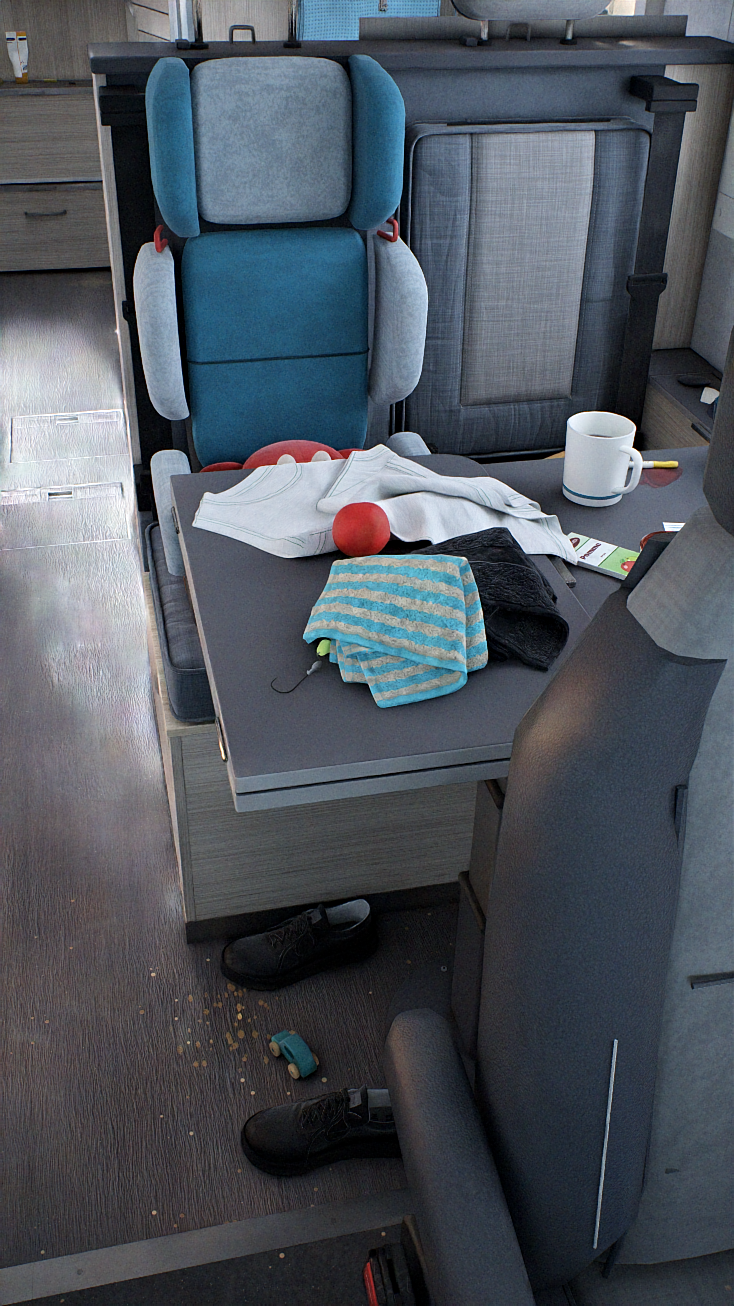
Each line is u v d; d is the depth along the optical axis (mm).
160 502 1549
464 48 1708
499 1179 753
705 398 1846
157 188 1481
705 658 640
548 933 696
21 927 1842
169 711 1612
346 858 1798
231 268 1606
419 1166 756
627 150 1758
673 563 662
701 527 651
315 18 2735
